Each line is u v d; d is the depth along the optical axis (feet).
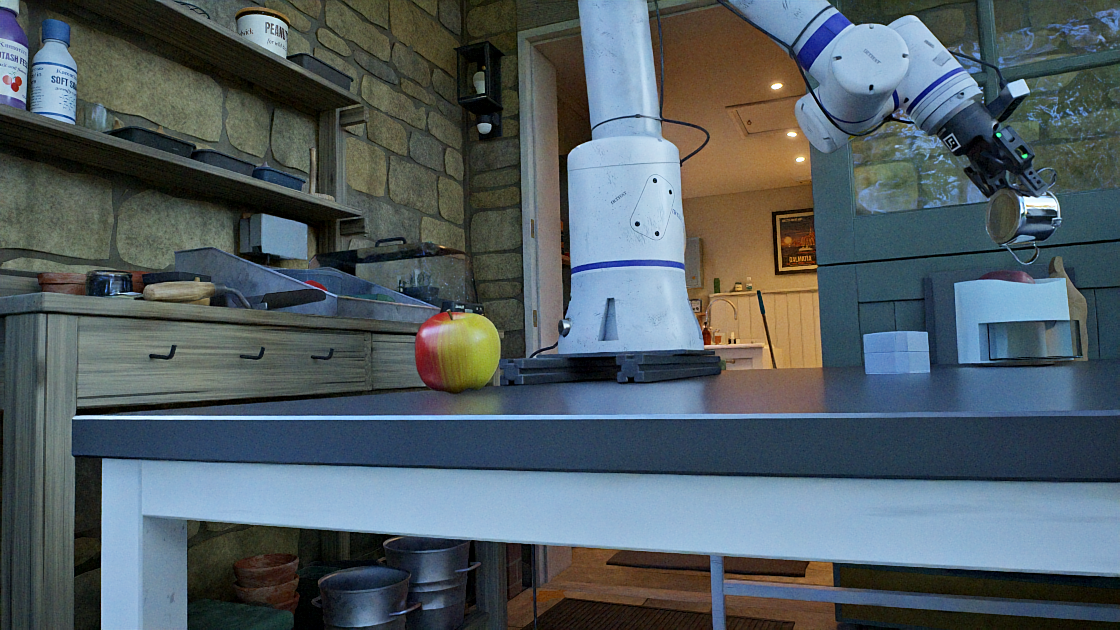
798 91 14.513
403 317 4.835
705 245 23.312
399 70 8.132
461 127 9.368
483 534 0.982
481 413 1.006
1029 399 0.921
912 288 6.845
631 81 3.891
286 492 1.107
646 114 3.898
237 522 1.143
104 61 4.829
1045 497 0.750
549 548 8.819
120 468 1.241
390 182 7.813
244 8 5.589
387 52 7.900
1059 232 6.326
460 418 0.970
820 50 3.332
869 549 0.808
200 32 5.068
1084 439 0.713
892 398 1.055
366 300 4.468
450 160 8.988
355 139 7.322
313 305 4.294
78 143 4.224
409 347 4.828
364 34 7.511
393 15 8.047
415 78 8.391
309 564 6.103
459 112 9.342
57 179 4.514
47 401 2.643
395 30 8.090
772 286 22.449
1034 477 0.727
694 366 3.394
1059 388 1.174
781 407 0.934
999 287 3.447
